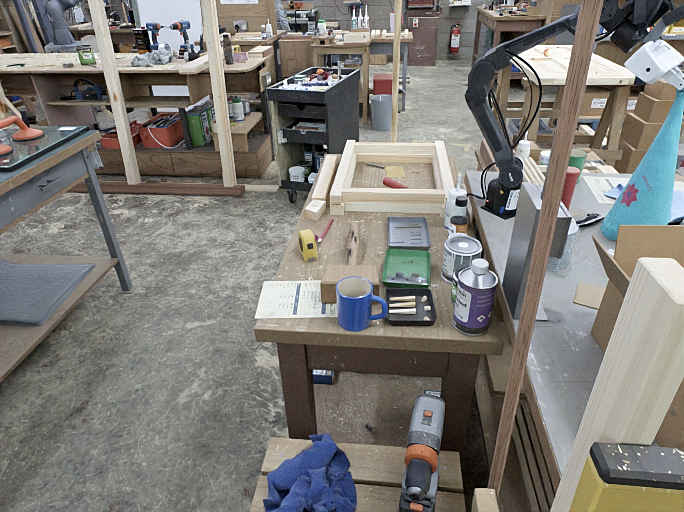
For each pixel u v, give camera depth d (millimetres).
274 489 1000
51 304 2015
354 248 1240
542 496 1244
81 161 2085
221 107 3239
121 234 3048
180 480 1565
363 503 996
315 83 3027
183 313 2330
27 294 2099
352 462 1079
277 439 1137
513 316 929
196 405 1833
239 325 2241
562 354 848
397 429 1457
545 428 718
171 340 2161
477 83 1151
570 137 408
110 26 6037
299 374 1150
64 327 2261
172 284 2550
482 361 1698
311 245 1245
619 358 284
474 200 1418
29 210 1803
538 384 789
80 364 2043
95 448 1679
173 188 3546
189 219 3217
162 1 5062
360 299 968
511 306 945
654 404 264
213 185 3521
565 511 359
